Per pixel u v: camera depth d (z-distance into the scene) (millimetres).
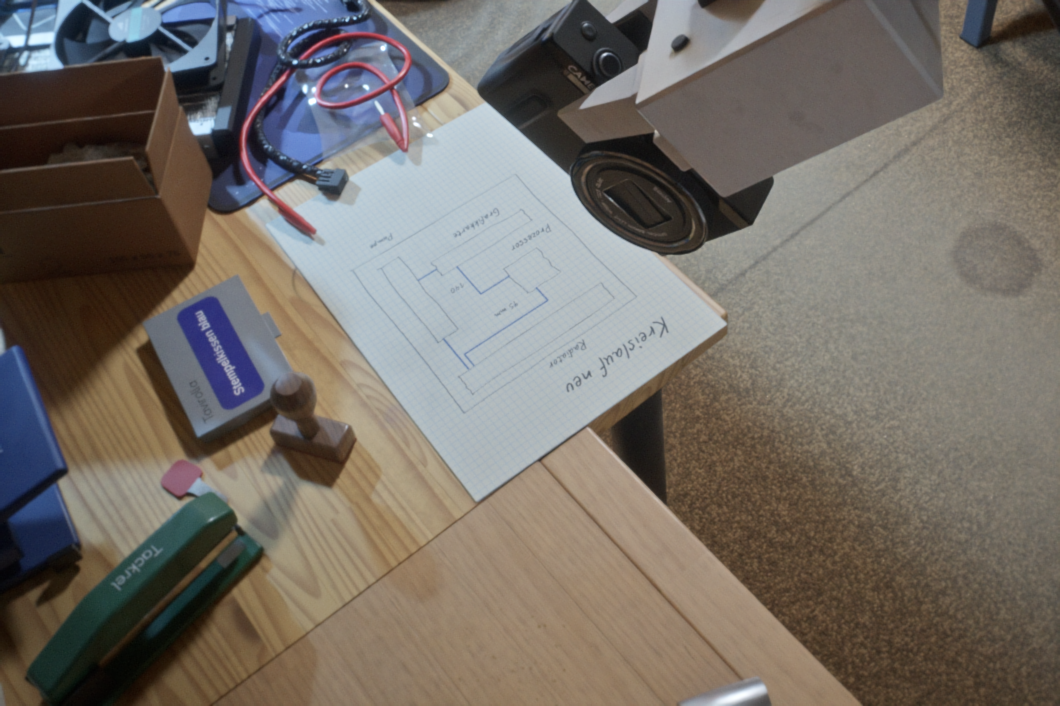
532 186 902
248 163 902
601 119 424
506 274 845
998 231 1824
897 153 1940
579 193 478
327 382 787
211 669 655
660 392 838
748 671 653
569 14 429
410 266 851
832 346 1686
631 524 715
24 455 666
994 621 1409
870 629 1406
